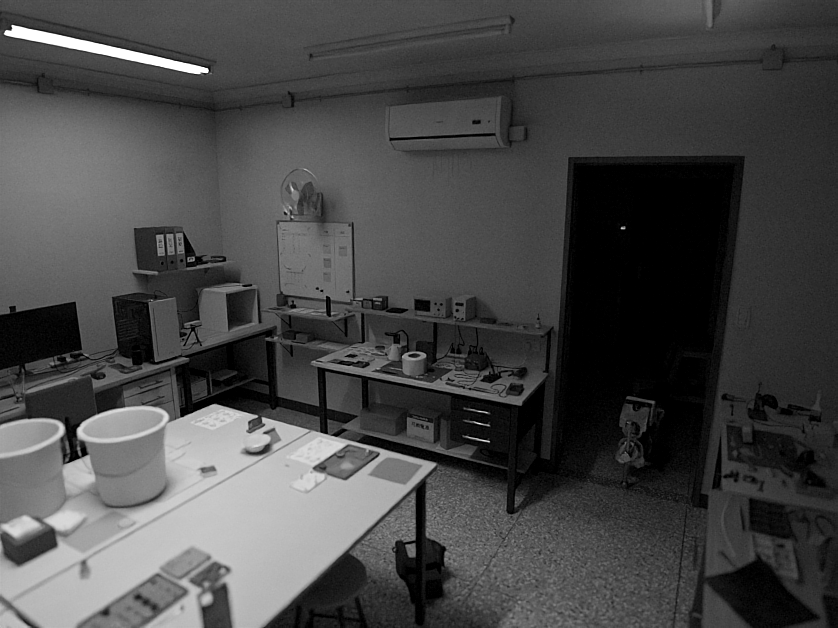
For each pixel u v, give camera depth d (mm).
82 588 1427
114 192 3775
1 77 3033
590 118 3083
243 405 4789
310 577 1509
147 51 2957
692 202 6169
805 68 2545
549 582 2588
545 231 3341
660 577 2608
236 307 4688
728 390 3012
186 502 1884
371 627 2303
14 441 1835
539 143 3251
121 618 1324
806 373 2806
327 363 3607
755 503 1897
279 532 1715
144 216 4011
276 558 1588
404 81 3590
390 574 2646
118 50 2795
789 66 2575
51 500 1751
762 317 2860
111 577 1478
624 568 2681
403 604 2443
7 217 3170
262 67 3528
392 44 2817
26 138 3209
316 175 4084
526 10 2412
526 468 3371
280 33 2777
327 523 1769
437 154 3582
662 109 2895
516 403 2972
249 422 2444
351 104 3819
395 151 3726
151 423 1997
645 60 2885
